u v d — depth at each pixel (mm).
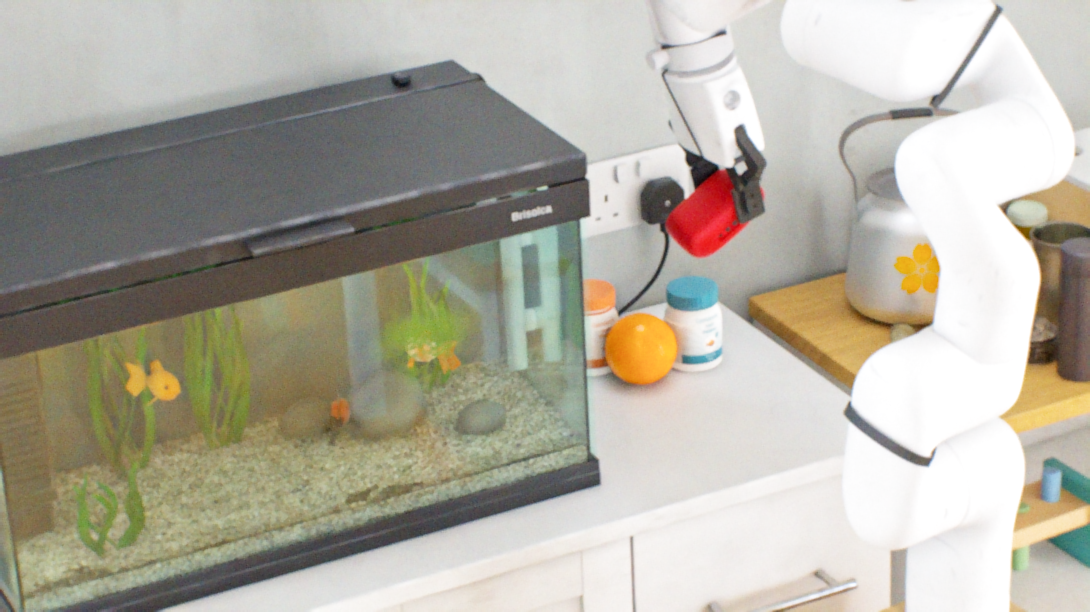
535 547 2748
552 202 2696
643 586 2843
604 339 3053
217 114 2828
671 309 3057
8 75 2794
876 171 3332
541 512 2805
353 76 2970
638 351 3004
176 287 2546
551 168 2682
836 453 2889
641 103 3147
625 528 2790
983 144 2423
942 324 2480
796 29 2541
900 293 3162
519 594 2775
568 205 2706
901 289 3160
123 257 2517
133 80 2857
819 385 3029
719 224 2846
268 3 2894
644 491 2835
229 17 2880
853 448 2513
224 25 2881
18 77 2799
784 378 3048
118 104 2859
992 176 2425
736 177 2817
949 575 2582
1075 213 3235
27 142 2829
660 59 2763
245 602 2674
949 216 2399
